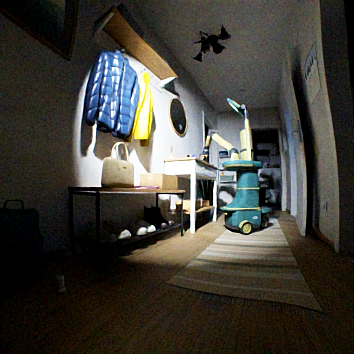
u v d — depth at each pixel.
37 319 0.416
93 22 1.024
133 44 1.269
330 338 0.371
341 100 0.907
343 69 0.909
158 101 1.913
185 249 1.261
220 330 0.411
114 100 1.164
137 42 1.248
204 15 1.534
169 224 1.555
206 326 0.432
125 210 1.442
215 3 1.408
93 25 1.025
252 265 0.888
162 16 1.554
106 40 1.122
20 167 0.693
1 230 0.528
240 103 3.770
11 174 0.658
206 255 1.113
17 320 0.414
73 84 0.941
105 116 1.068
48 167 0.840
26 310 0.446
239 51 2.063
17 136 0.676
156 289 0.674
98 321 0.427
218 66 2.498
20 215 0.590
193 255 1.130
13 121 0.660
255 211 1.701
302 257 0.892
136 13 1.459
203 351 0.344
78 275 0.703
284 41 1.771
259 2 1.388
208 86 3.169
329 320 0.421
